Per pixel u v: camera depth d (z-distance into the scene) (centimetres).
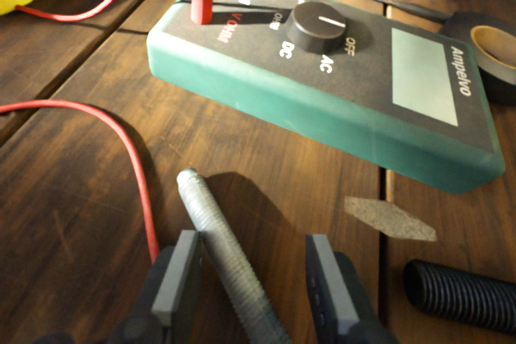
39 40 18.6
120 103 16.5
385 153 14.7
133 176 14.1
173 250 10.7
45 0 21.0
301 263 12.7
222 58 14.9
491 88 19.4
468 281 11.6
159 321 7.4
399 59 16.4
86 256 11.8
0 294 10.8
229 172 14.8
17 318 10.4
